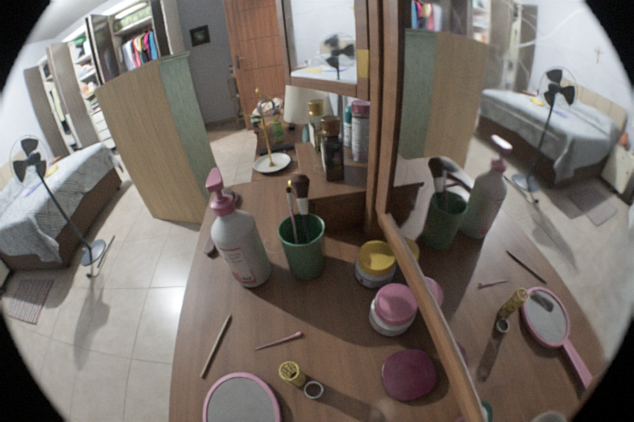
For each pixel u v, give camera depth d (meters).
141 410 0.614
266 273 0.379
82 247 1.495
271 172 0.947
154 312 1.070
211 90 3.247
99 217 1.848
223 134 3.172
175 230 1.623
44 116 1.894
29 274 1.156
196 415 0.204
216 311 0.341
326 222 0.450
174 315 1.066
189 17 2.437
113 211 1.909
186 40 2.653
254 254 0.337
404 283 0.361
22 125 1.470
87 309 1.014
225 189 0.580
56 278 1.180
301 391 0.242
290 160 1.015
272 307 0.347
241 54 2.473
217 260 0.428
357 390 0.238
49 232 1.092
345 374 0.257
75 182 1.465
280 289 0.373
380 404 0.219
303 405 0.226
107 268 1.315
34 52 1.308
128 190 2.216
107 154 1.981
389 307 0.279
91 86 2.255
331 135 0.400
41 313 0.876
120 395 0.642
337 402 0.227
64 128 2.402
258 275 0.362
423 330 0.292
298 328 0.317
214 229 0.311
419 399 0.214
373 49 0.243
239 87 2.738
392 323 0.268
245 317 0.333
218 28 2.662
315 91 0.763
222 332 0.309
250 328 0.318
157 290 1.192
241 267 0.335
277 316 0.334
